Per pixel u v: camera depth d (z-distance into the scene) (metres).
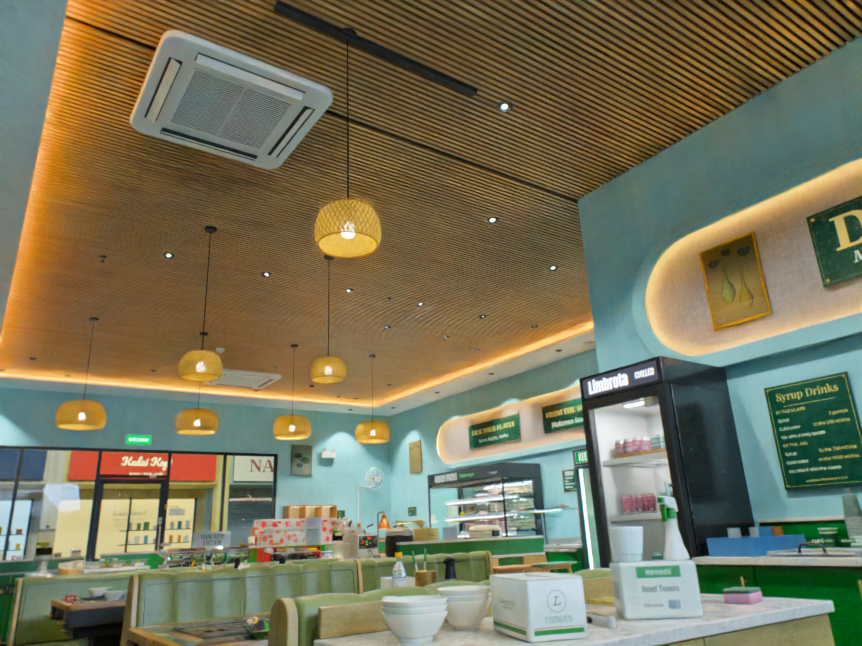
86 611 3.811
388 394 11.783
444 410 11.905
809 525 3.384
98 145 4.197
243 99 3.746
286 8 3.151
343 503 12.370
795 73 3.825
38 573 6.674
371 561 4.053
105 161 4.382
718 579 3.079
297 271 6.271
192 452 11.082
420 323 7.947
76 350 8.405
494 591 1.321
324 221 2.895
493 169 4.662
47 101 3.669
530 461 9.868
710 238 4.118
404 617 1.198
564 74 3.752
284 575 3.600
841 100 3.586
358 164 4.541
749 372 3.784
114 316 7.260
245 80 3.564
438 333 8.370
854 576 2.623
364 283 6.634
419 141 4.295
